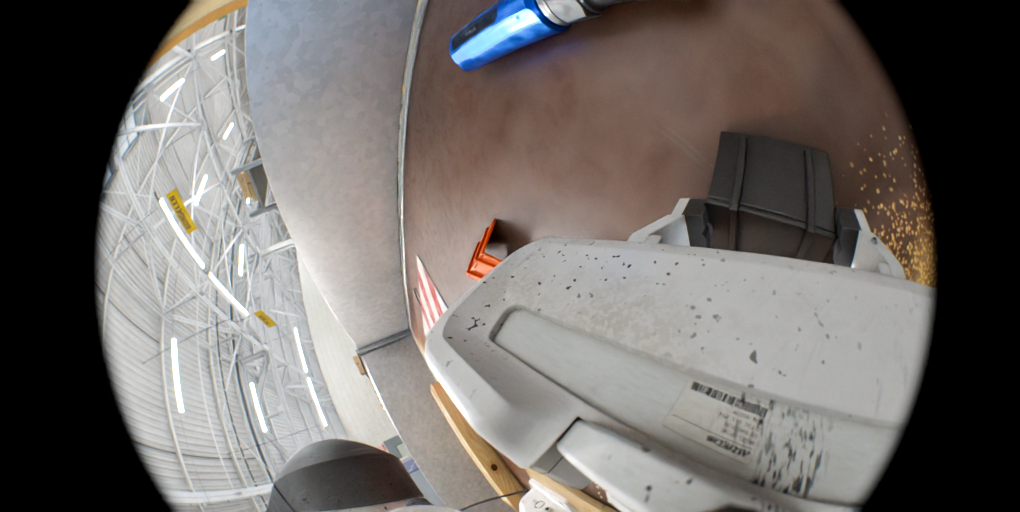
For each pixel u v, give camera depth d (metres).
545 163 0.198
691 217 0.088
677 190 0.124
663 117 0.113
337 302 0.737
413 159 0.449
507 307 0.088
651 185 0.136
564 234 0.208
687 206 0.093
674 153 0.117
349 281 0.702
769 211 0.065
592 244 0.092
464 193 0.323
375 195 0.533
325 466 0.081
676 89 0.100
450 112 0.289
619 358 0.054
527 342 0.073
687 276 0.056
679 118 0.106
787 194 0.060
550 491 0.409
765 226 0.069
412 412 1.038
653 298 0.058
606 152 0.152
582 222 0.189
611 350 0.057
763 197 0.068
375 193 0.529
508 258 0.112
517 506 0.633
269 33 0.130
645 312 0.056
